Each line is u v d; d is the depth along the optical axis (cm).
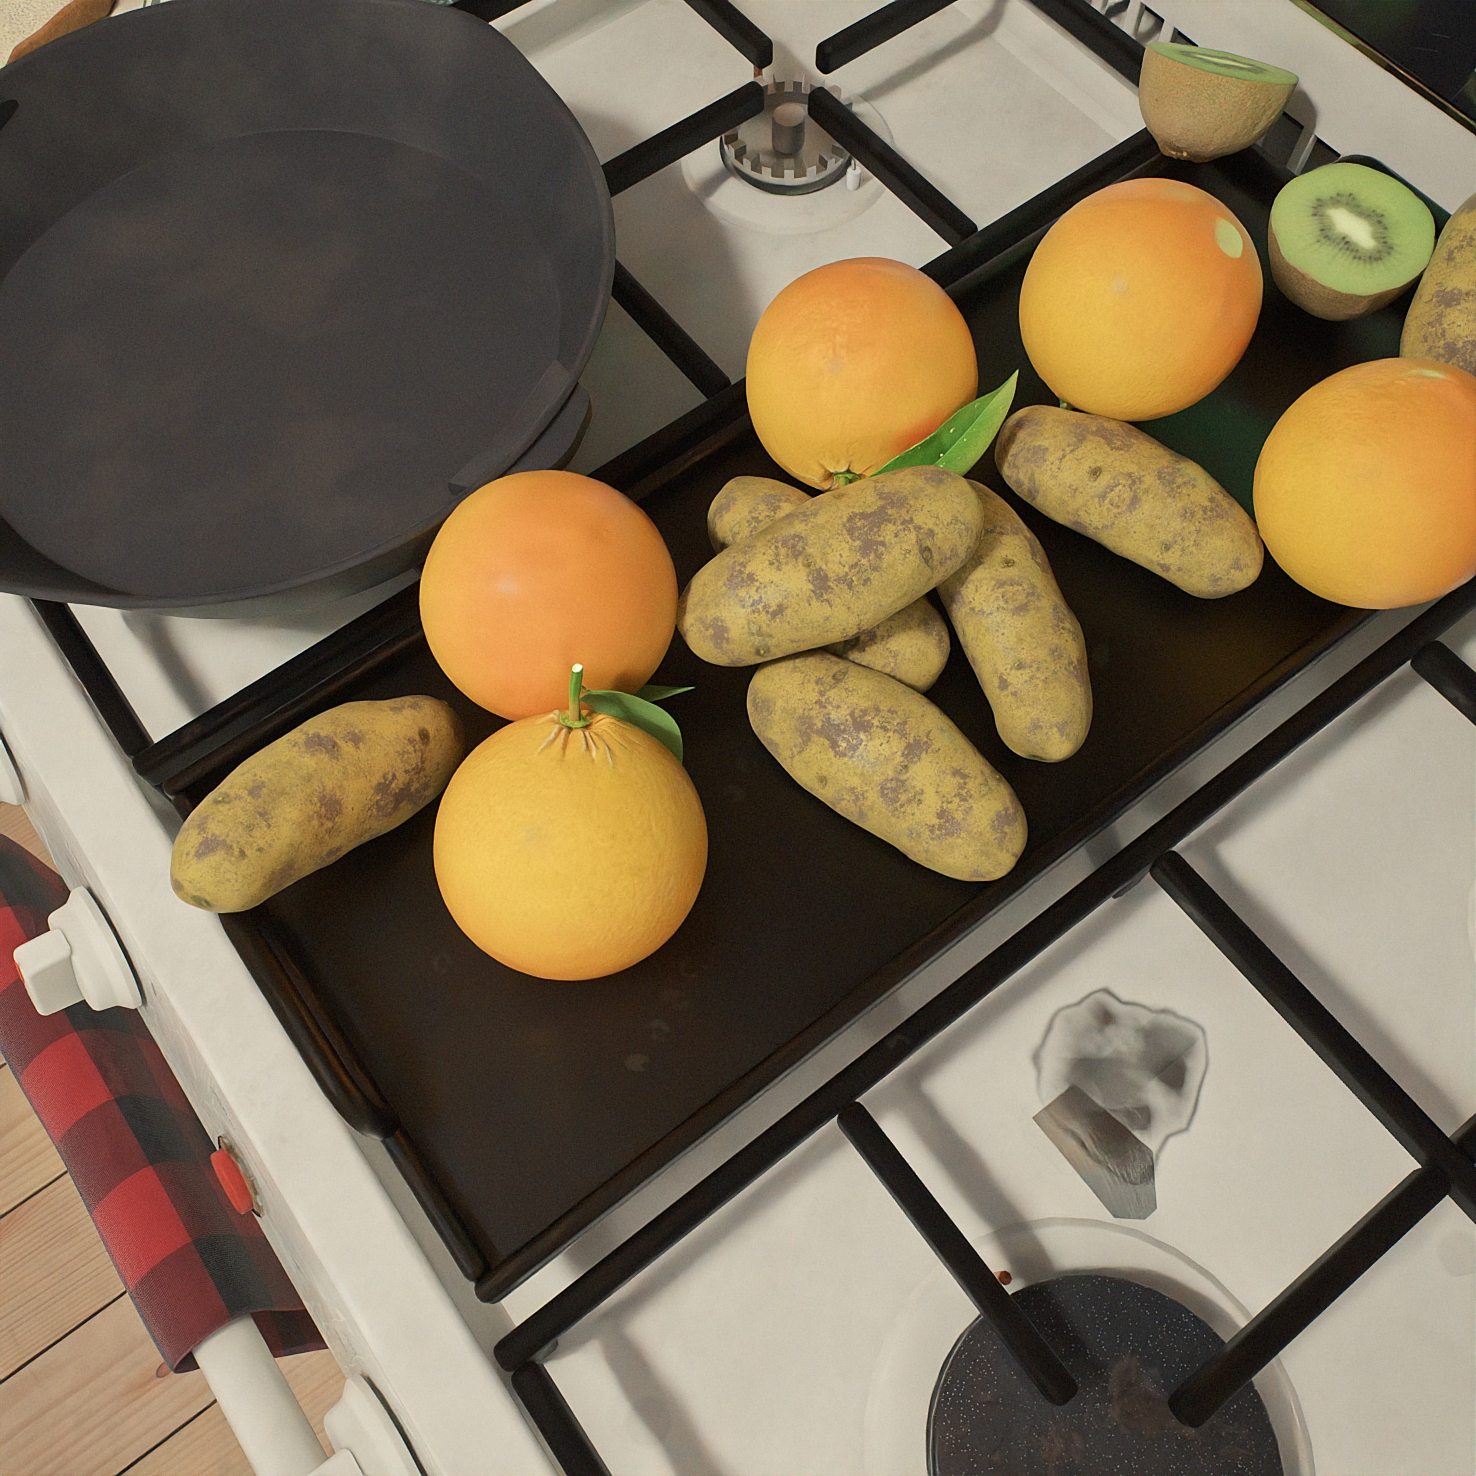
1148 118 51.4
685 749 44.1
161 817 46.5
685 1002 40.7
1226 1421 37.4
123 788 46.8
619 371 55.9
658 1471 39.4
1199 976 45.0
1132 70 56.7
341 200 53.1
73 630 46.1
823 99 55.6
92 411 49.1
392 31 51.7
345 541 46.6
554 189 50.1
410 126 53.7
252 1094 42.4
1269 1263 41.3
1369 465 39.4
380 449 48.1
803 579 39.3
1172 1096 43.4
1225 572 43.6
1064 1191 42.3
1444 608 45.2
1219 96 49.0
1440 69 47.8
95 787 46.9
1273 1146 42.7
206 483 47.7
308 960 41.5
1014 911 46.1
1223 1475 36.8
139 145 53.6
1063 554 46.9
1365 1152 42.6
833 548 39.6
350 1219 40.8
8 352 50.3
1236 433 48.8
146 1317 53.7
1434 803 47.3
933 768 39.7
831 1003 40.6
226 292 51.3
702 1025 40.4
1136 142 54.2
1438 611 45.2
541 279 51.2
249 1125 42.1
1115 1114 43.2
